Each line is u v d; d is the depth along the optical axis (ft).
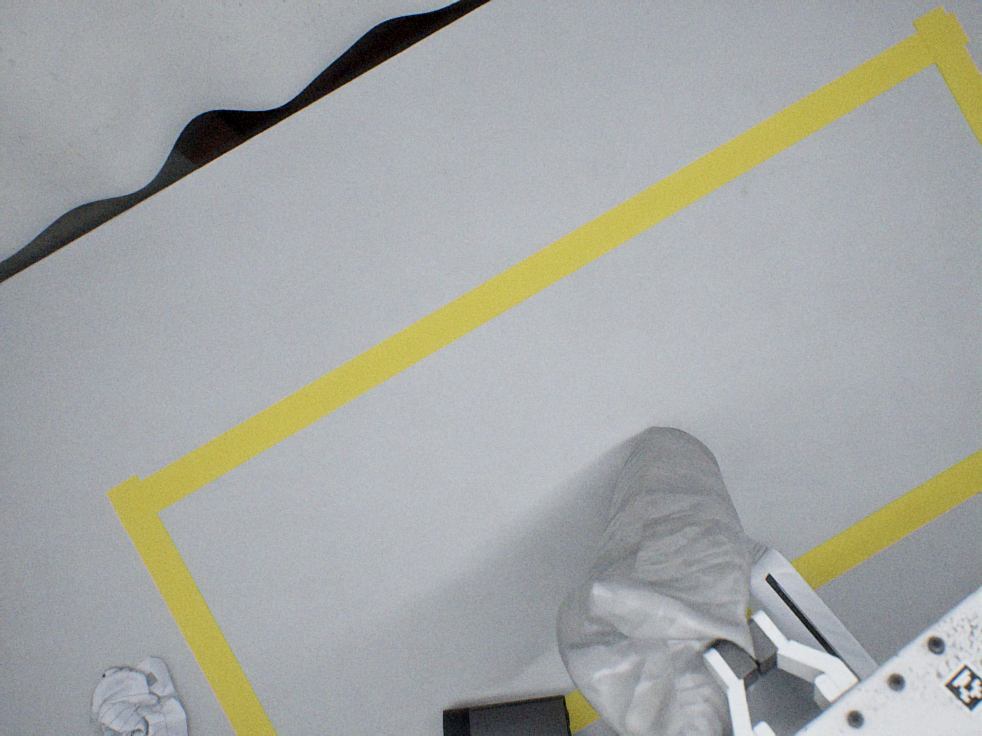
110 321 2.564
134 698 2.447
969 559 2.546
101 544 2.543
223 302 2.566
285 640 2.535
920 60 2.591
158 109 2.388
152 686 2.526
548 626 2.538
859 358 2.563
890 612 2.540
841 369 2.562
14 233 2.469
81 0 1.835
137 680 2.474
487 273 2.570
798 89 2.588
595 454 2.554
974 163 2.582
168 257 2.570
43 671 2.532
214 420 2.555
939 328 2.567
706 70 2.590
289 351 2.562
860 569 2.544
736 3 2.596
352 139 2.582
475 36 2.592
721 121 2.585
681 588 1.337
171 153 4.905
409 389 2.559
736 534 1.528
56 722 2.527
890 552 2.546
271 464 2.551
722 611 1.276
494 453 2.553
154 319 2.564
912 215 2.577
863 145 2.583
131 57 2.123
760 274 2.571
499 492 2.550
